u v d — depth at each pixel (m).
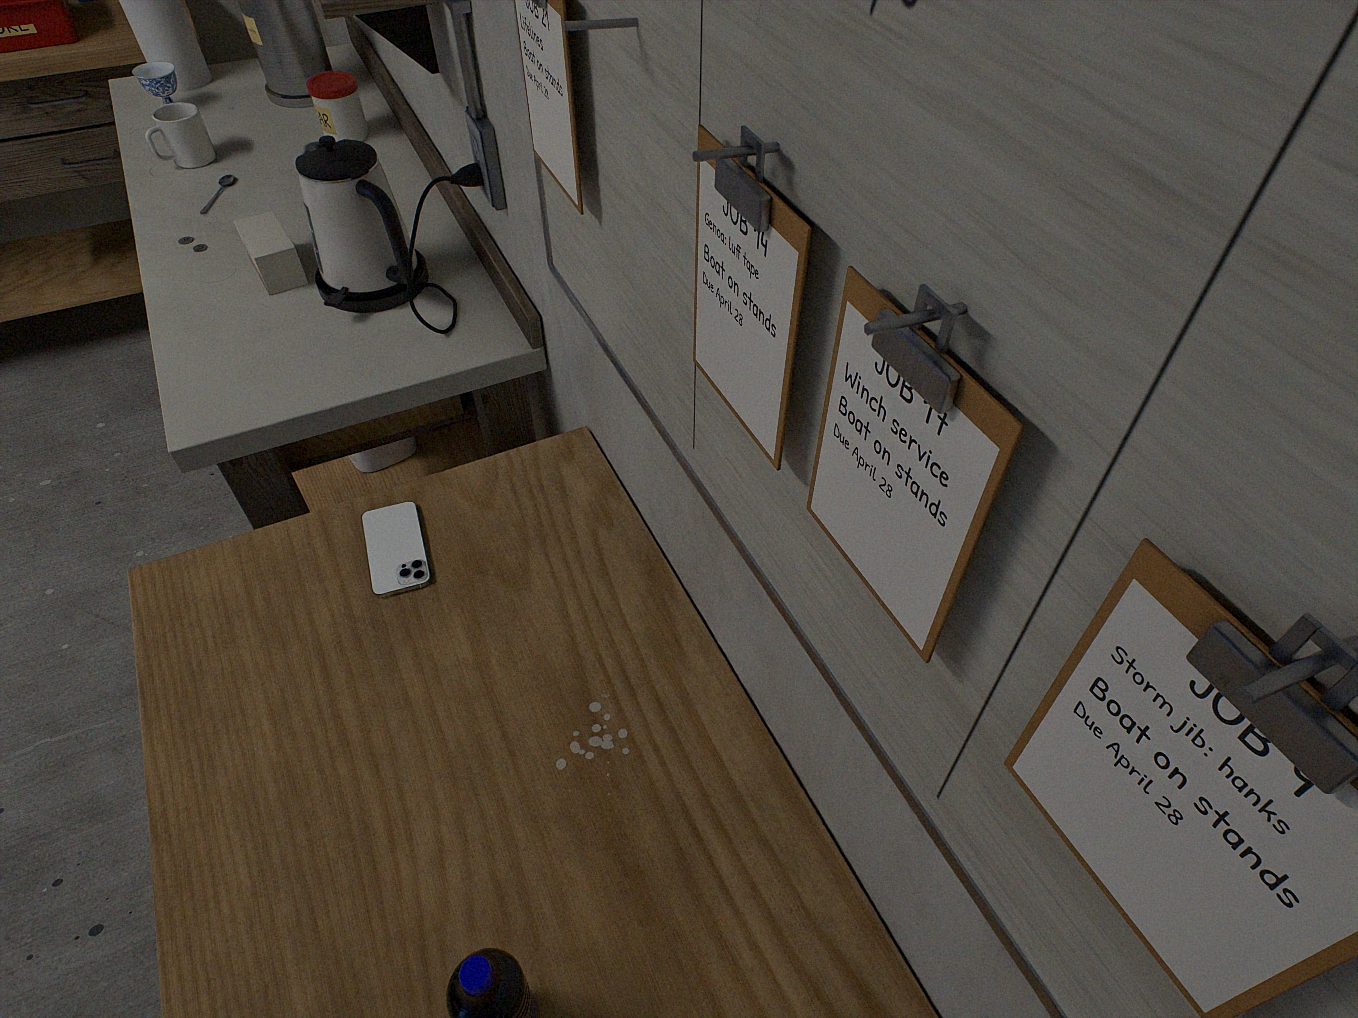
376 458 2.099
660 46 0.636
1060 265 0.364
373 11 1.240
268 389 1.326
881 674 0.641
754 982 0.814
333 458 1.502
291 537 1.162
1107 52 0.315
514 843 0.897
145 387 2.662
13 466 2.443
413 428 1.549
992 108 0.370
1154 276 0.326
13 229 2.797
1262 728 0.315
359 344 1.398
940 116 0.400
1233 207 0.292
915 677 0.595
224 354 1.379
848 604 0.652
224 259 1.551
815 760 0.884
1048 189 0.357
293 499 1.424
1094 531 0.396
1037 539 0.433
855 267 0.500
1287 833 0.331
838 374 0.516
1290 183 0.274
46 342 2.798
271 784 0.939
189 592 1.103
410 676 1.024
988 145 0.379
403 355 1.381
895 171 0.440
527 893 0.865
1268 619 0.330
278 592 1.103
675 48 0.615
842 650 0.690
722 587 0.976
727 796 0.929
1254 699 0.279
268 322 1.434
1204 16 0.281
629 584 1.112
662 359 0.854
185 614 1.081
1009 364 0.410
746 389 0.643
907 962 0.836
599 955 0.828
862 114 0.450
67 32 2.159
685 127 0.641
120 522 2.311
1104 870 0.440
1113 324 0.349
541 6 0.766
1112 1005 0.511
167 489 2.389
